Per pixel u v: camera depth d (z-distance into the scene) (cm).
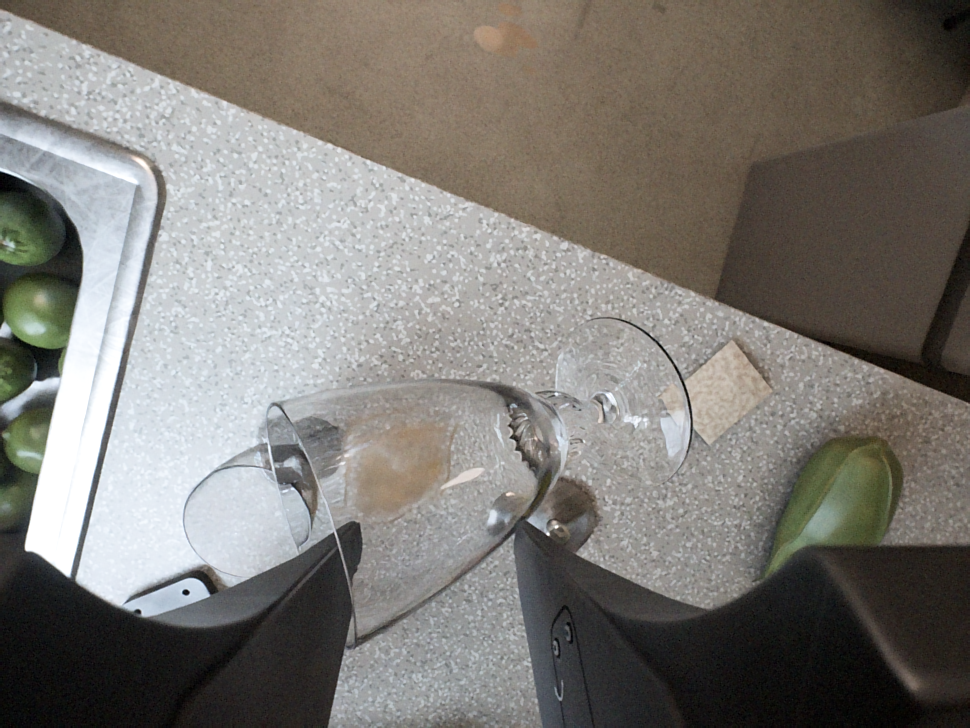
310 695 9.7
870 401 40.9
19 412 52.9
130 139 32.6
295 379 37.1
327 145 33.5
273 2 109.0
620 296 37.3
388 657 43.4
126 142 32.6
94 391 35.9
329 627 10.9
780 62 119.2
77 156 32.3
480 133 118.2
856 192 90.4
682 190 124.6
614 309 37.5
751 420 40.5
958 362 69.3
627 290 37.3
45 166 32.4
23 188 48.0
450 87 115.4
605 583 8.9
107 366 35.5
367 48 112.3
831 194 96.1
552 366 38.2
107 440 37.0
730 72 118.9
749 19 116.5
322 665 10.4
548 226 124.3
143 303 35.0
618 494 41.2
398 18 111.4
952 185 73.5
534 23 113.5
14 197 43.7
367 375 37.4
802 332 99.6
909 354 76.6
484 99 116.5
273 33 110.3
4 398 48.3
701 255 128.8
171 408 36.9
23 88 31.5
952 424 41.9
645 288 37.3
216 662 6.0
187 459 37.9
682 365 39.0
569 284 36.8
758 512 42.6
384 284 35.9
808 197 102.0
